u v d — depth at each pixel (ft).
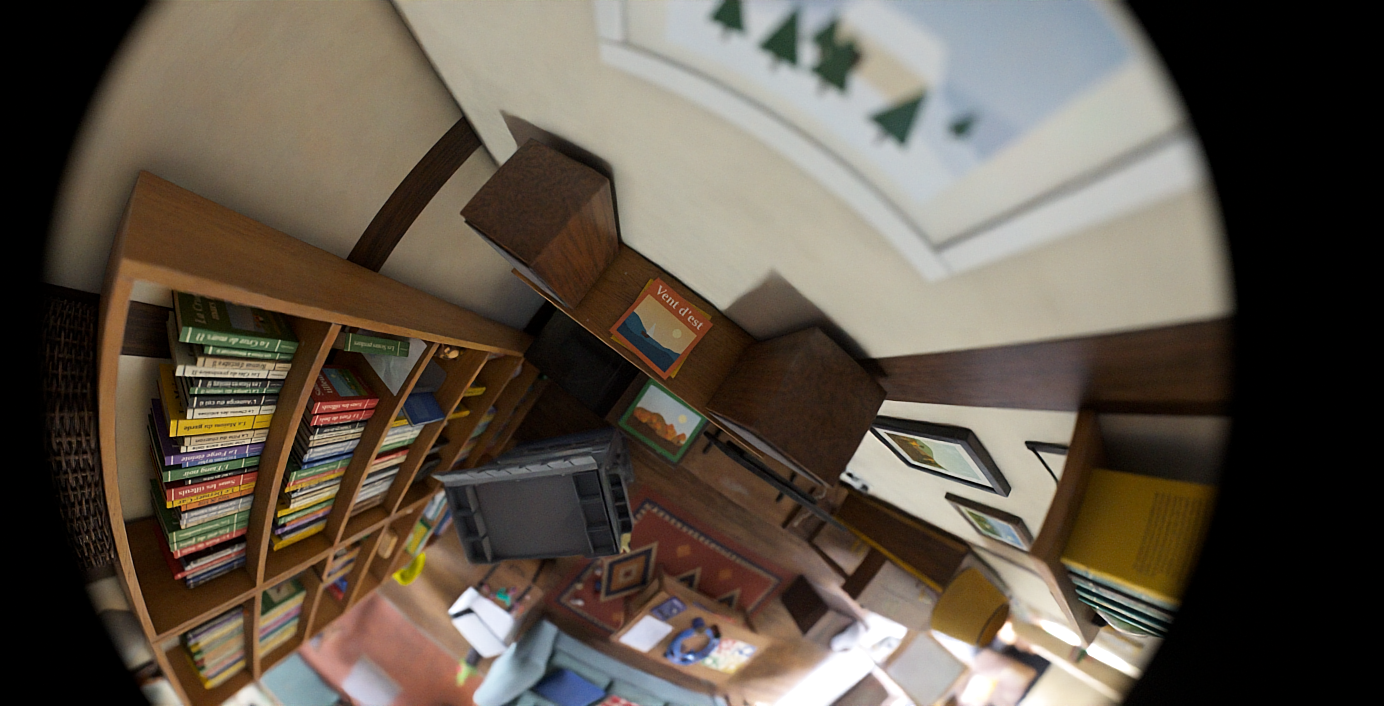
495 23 0.827
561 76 1.022
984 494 1.408
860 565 4.320
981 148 0.324
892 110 0.419
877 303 1.063
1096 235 0.207
